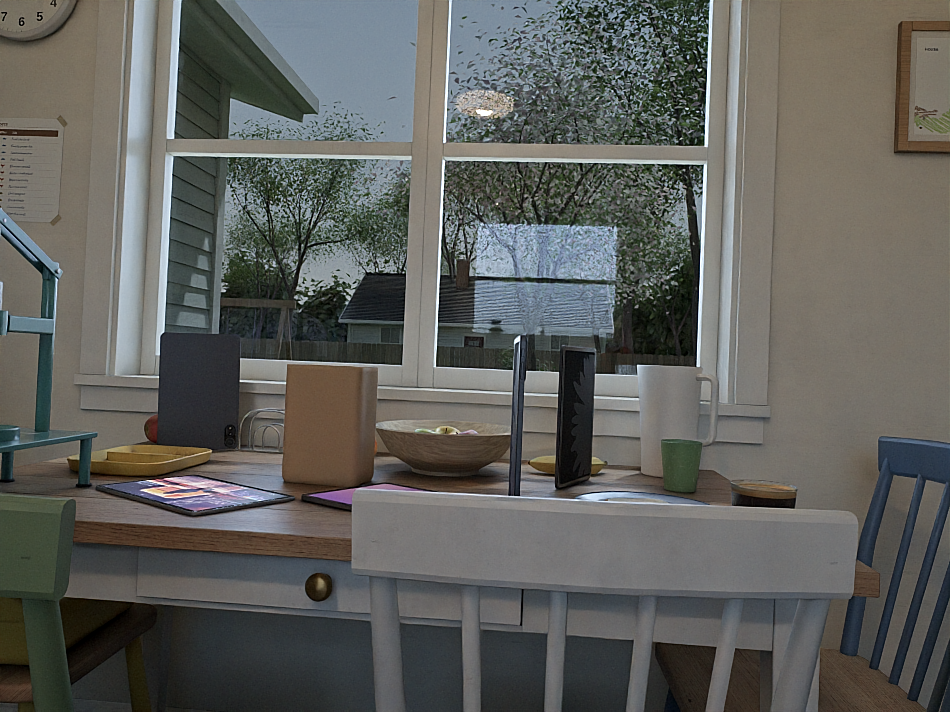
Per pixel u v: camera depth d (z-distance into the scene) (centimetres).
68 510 52.7
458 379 182.4
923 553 160.7
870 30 164.4
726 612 58.9
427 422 156.8
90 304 178.4
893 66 163.7
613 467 158.9
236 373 160.8
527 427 168.1
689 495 127.4
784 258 164.9
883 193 163.3
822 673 127.1
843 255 163.8
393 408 171.1
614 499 110.3
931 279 161.9
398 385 183.8
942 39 161.2
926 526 160.8
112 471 122.8
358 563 60.5
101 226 178.7
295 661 173.2
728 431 163.9
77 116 181.5
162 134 190.9
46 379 111.6
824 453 163.2
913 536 161.0
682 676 123.4
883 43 164.1
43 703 54.4
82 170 181.0
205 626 175.4
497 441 134.3
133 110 182.3
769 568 57.7
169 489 110.1
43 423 111.4
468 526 57.8
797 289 164.5
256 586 92.6
